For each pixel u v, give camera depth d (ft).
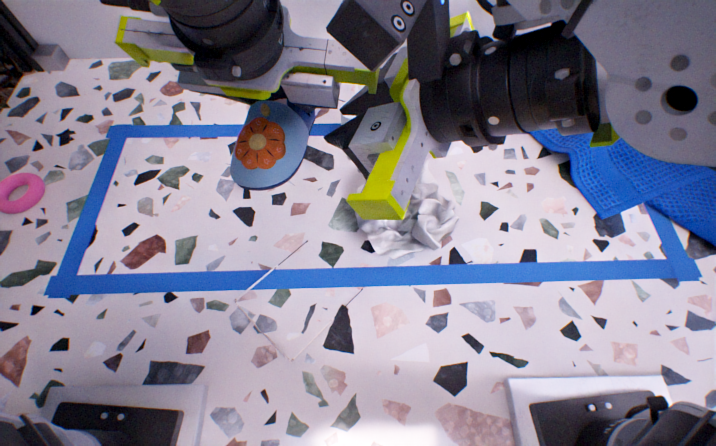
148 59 0.933
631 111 0.518
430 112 0.785
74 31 2.353
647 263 1.778
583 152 1.972
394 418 1.474
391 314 1.672
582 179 1.993
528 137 2.160
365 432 1.452
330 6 2.242
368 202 0.748
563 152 1.997
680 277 1.743
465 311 1.676
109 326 1.657
